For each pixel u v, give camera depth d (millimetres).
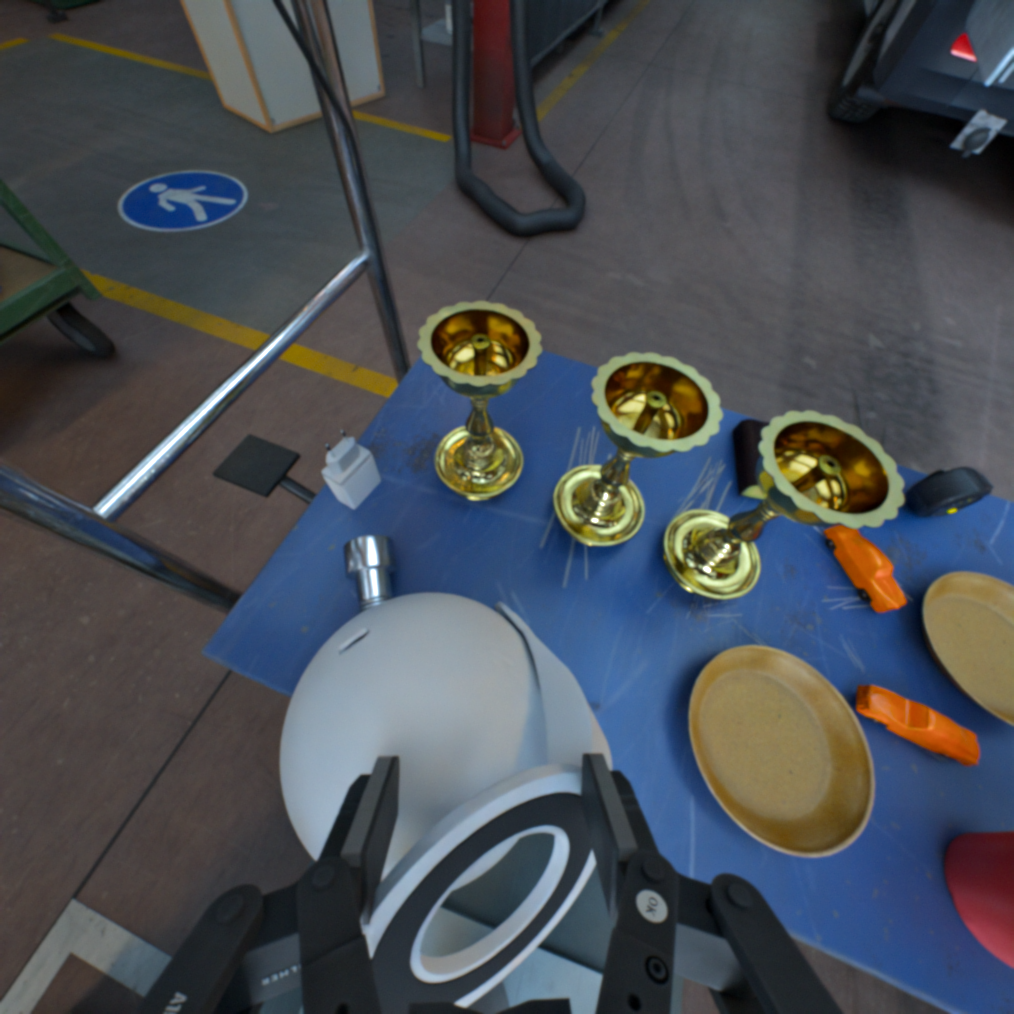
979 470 1274
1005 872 274
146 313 1372
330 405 1233
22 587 923
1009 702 374
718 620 398
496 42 1838
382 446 472
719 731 347
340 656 173
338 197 1798
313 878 97
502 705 164
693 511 427
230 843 735
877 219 2018
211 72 2025
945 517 474
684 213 1925
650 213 1905
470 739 152
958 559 448
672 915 91
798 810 324
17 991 634
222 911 90
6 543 969
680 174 2116
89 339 1179
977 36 1338
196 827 742
